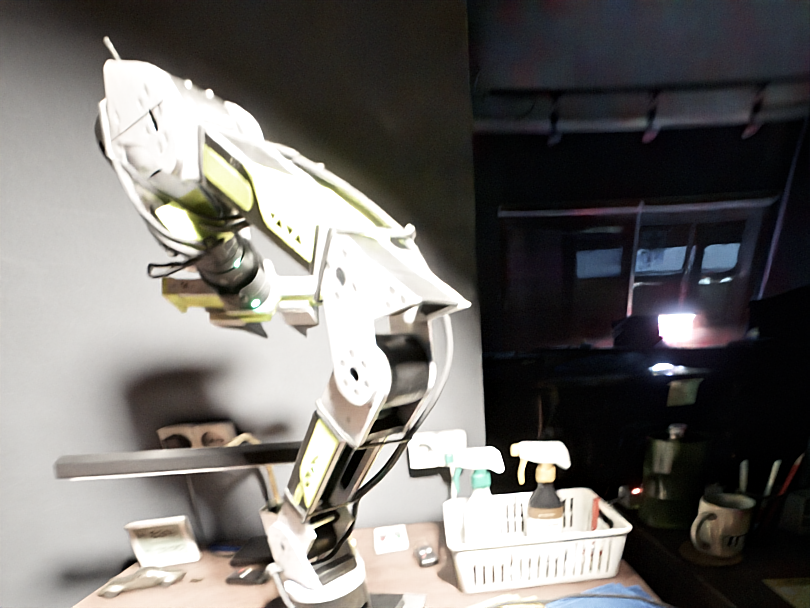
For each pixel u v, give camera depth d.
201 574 0.737
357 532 0.874
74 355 0.711
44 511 0.807
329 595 0.485
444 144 0.658
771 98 3.734
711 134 3.892
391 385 0.311
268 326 0.726
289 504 0.443
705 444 0.768
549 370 1.281
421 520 0.916
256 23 0.589
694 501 0.815
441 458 0.826
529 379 1.010
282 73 0.608
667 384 0.979
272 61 0.603
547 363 1.525
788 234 4.151
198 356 0.731
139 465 0.555
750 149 3.981
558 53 2.918
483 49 2.834
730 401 1.015
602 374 1.049
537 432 1.024
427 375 0.339
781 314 1.852
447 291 0.307
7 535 0.818
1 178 0.622
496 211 3.893
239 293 0.441
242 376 0.753
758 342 1.424
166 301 0.695
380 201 0.675
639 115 3.724
